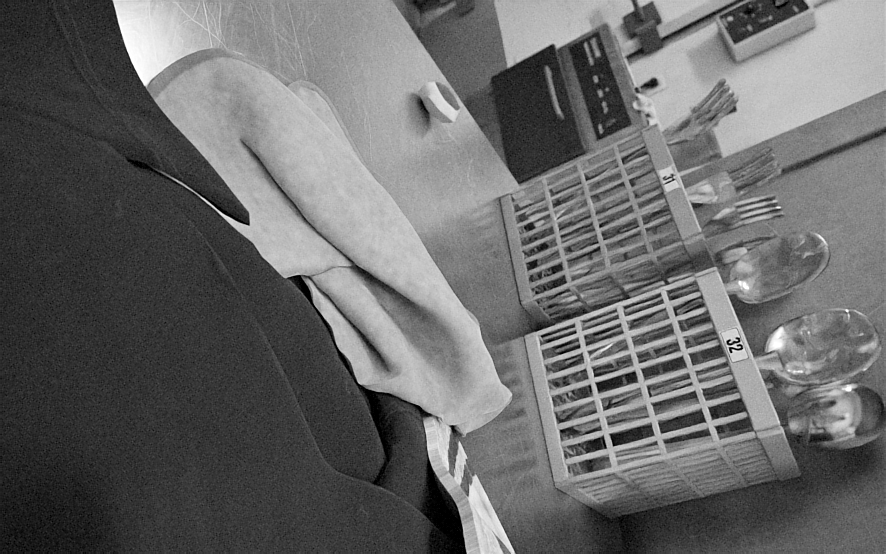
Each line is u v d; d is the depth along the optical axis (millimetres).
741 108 2498
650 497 457
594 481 415
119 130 165
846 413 431
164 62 220
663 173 479
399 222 269
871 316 504
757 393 377
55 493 103
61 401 112
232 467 158
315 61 325
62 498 104
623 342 450
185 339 148
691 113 496
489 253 471
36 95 155
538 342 464
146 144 168
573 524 420
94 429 117
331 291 245
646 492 446
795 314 534
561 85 2188
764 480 452
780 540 466
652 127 504
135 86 193
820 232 556
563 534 397
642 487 434
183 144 185
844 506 456
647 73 2830
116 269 134
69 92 166
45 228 123
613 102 2070
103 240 134
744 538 478
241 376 163
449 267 388
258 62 275
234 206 179
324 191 243
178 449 140
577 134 2044
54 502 102
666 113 2672
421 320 277
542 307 540
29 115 146
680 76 2727
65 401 113
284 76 291
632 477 416
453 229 419
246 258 175
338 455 200
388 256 251
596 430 508
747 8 2594
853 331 381
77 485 108
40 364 110
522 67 2337
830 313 386
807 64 2441
